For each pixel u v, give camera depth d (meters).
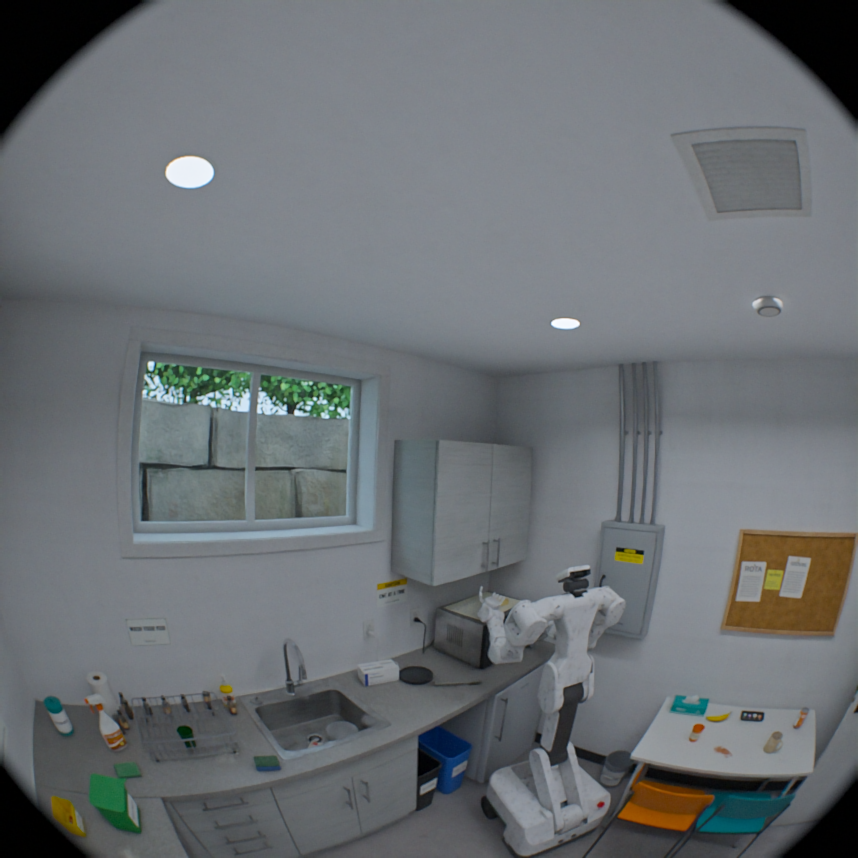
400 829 1.332
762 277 0.729
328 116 0.441
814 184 0.277
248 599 1.518
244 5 0.138
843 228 0.322
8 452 0.734
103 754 0.605
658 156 0.451
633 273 0.954
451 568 1.923
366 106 0.427
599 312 1.308
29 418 0.816
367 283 1.197
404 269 1.093
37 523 0.836
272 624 1.590
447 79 0.366
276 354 1.605
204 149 0.451
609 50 0.240
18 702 0.417
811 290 0.655
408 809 1.380
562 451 2.319
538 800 1.393
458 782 1.728
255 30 0.201
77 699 0.799
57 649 0.800
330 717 1.599
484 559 2.101
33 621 0.735
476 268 1.068
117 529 1.119
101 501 1.073
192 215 0.668
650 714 1.672
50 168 0.251
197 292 1.135
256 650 1.519
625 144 0.450
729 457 1.570
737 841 0.489
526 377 2.522
